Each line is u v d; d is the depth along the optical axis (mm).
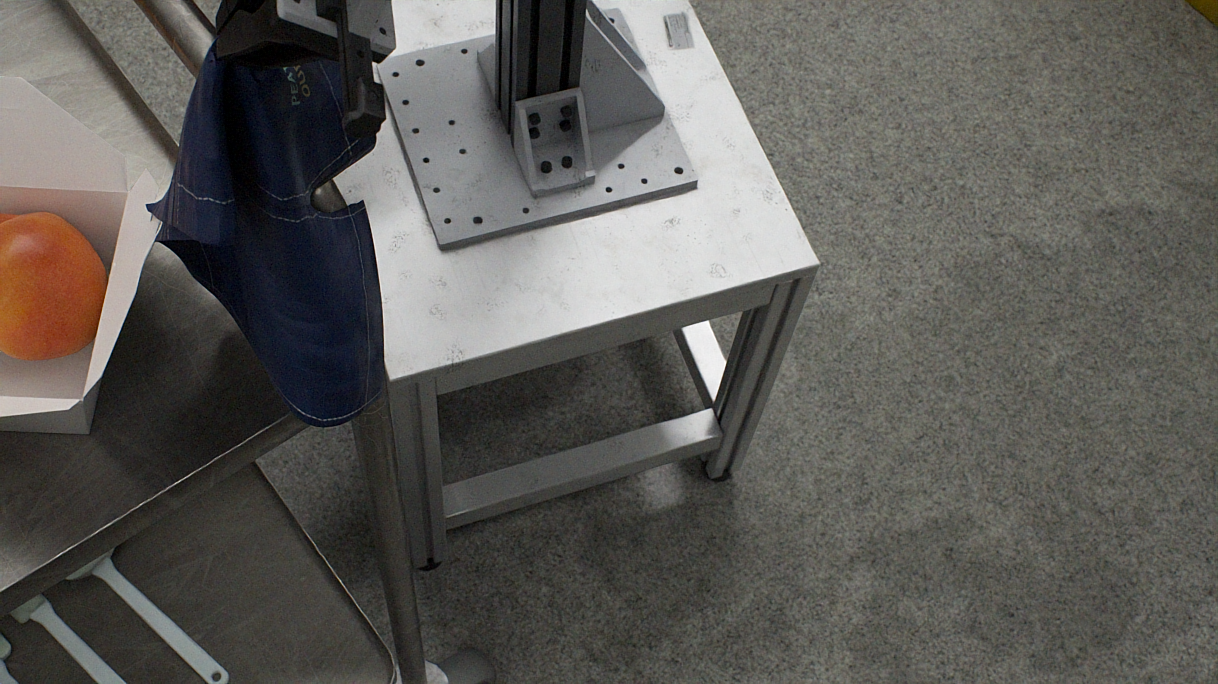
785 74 1964
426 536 1486
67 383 739
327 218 630
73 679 1224
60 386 738
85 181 722
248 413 738
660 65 1337
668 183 1255
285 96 570
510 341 1173
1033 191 1891
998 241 1845
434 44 1330
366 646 1257
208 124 555
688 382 1705
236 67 554
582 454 1493
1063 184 1900
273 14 470
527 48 1145
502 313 1186
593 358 1713
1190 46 2046
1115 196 1896
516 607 1547
